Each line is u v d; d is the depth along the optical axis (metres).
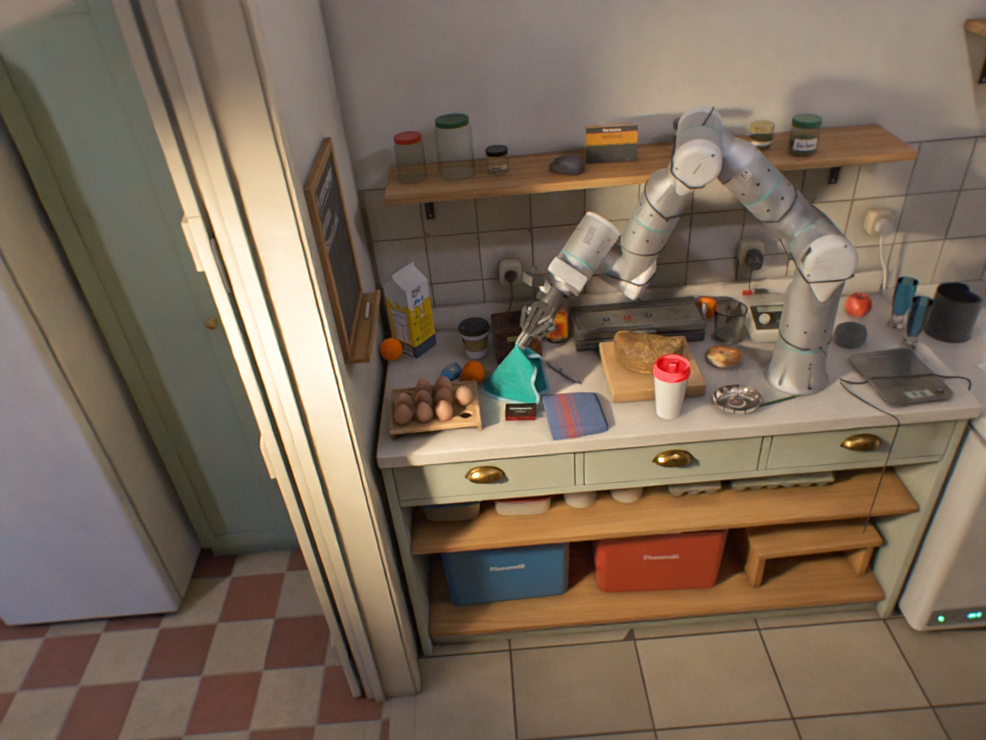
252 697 2.325
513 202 2.065
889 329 2.114
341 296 1.637
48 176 1.861
